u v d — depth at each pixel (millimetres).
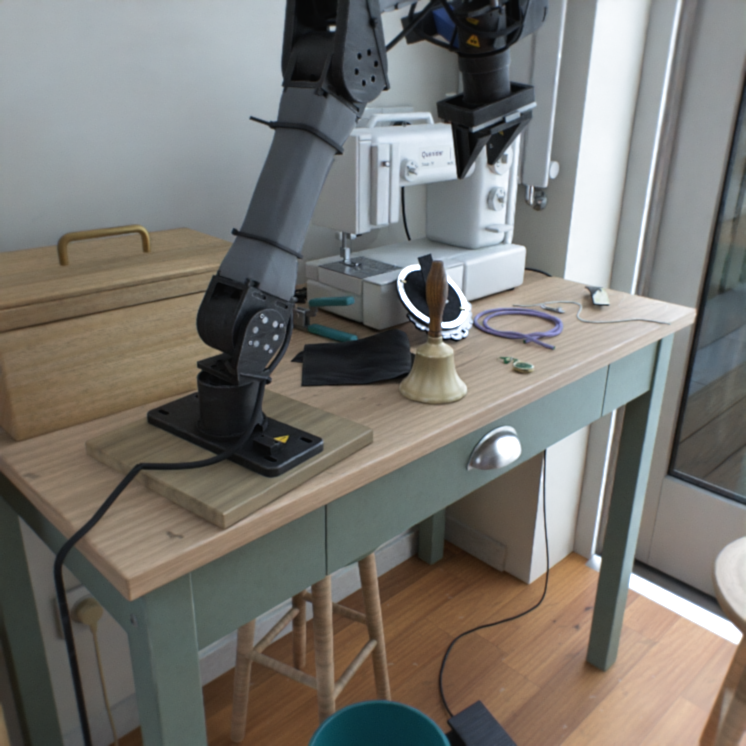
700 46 1380
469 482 919
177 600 630
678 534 1680
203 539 608
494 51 858
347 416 823
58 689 1206
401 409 842
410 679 1447
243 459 681
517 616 1611
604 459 1698
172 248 919
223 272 697
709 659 1511
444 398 855
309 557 745
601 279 1539
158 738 670
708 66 1379
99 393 800
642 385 1211
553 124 1306
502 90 877
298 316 1079
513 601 1662
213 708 1377
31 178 952
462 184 1212
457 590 1693
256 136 1168
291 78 700
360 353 971
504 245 1278
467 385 908
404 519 843
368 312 1079
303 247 1300
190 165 1102
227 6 1072
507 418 940
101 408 807
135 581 568
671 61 1380
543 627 1587
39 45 915
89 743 668
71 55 944
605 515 1774
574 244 1422
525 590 1697
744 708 1026
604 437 1682
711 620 1604
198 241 957
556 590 1699
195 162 1107
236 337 676
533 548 1678
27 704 1096
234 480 662
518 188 1454
